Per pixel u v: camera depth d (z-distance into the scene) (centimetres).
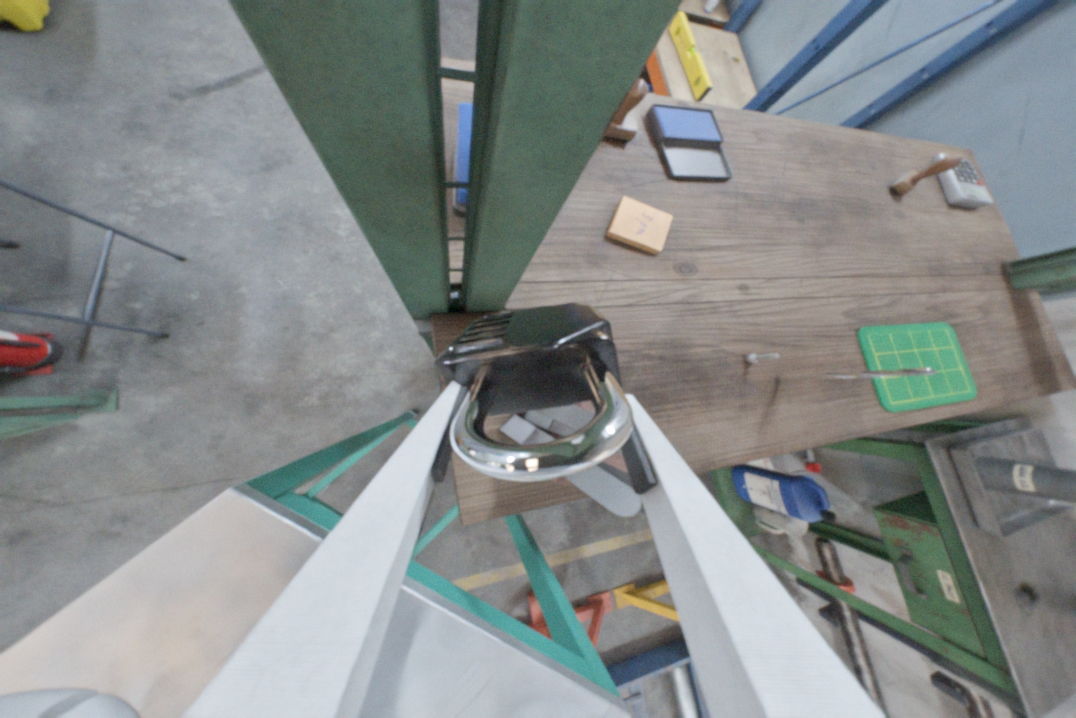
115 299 101.9
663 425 33.6
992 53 70.7
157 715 19.1
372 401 115.1
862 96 92.0
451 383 7.9
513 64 7.6
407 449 5.8
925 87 78.9
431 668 23.0
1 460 88.3
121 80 114.9
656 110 40.8
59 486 90.2
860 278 46.8
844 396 41.2
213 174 116.5
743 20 117.4
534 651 25.9
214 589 20.8
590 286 34.6
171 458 97.7
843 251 47.0
